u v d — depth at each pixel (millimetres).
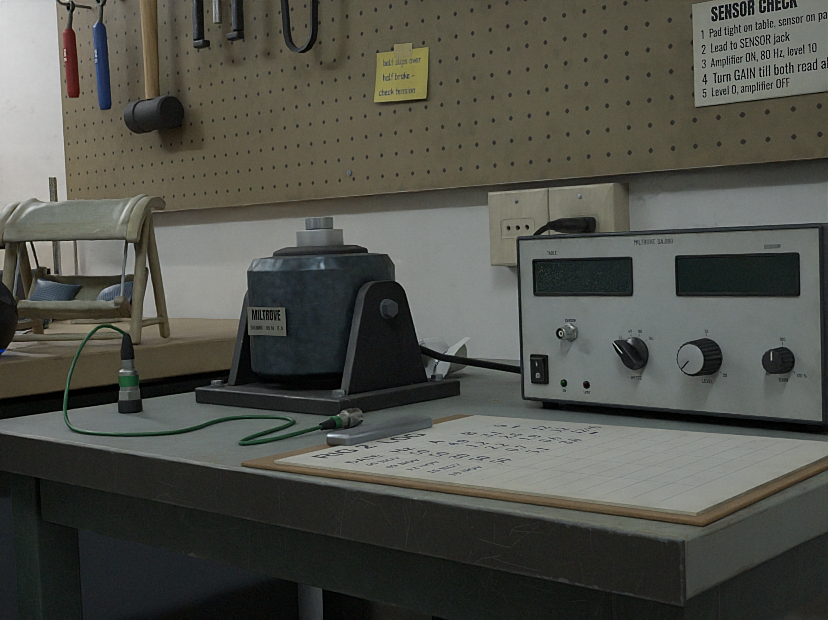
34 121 2053
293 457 743
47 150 2031
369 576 716
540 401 992
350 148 1494
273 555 776
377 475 681
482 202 1389
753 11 1115
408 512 637
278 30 1571
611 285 884
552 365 930
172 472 782
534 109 1297
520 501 608
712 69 1148
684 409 846
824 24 1070
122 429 925
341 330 997
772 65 1106
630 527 549
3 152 2132
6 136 2121
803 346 777
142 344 1272
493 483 639
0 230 1285
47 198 2041
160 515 861
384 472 682
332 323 995
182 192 1737
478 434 805
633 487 615
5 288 1176
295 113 1559
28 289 1349
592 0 1237
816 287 768
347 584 730
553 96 1278
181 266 1794
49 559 983
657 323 857
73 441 874
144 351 1239
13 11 2075
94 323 1709
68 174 1943
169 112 1686
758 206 1155
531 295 940
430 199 1444
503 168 1331
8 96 2107
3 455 935
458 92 1368
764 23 1109
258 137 1613
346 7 1482
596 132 1244
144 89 1784
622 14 1213
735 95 1133
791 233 778
